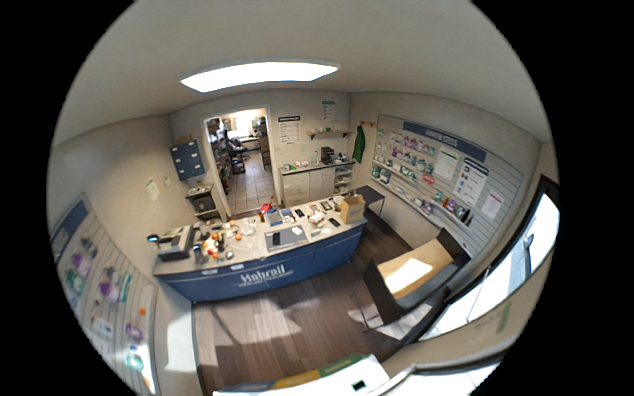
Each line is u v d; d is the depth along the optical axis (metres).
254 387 0.460
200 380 0.427
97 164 0.323
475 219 0.907
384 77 1.036
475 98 0.447
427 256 1.186
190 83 0.664
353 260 2.099
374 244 2.315
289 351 1.042
